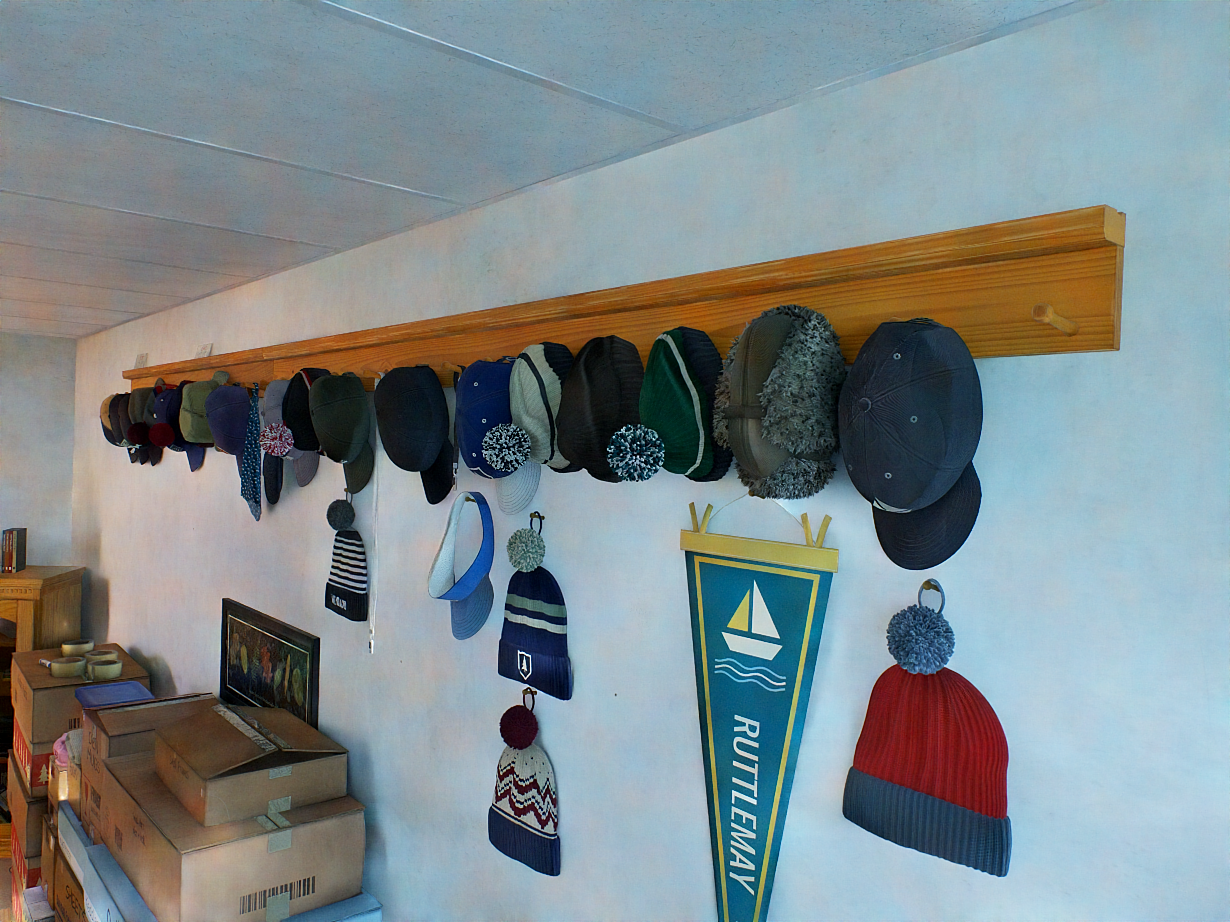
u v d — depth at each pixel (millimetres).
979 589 1037
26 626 4010
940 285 1059
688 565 1361
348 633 2272
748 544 1270
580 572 1582
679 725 1393
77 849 2736
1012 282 995
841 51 1085
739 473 1175
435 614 1952
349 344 2184
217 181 1734
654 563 1442
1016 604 1004
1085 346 936
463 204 1830
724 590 1305
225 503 2984
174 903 1834
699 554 1345
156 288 3039
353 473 2184
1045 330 967
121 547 4010
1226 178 860
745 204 1312
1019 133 1011
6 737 4095
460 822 1862
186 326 3343
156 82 1254
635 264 1489
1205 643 867
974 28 1016
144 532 3728
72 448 4814
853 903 1155
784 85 1191
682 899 1382
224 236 2209
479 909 1803
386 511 2131
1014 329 992
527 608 1655
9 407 4631
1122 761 920
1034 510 991
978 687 1035
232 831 1909
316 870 1990
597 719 1540
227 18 1055
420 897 1979
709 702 1323
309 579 2459
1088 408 951
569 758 1596
